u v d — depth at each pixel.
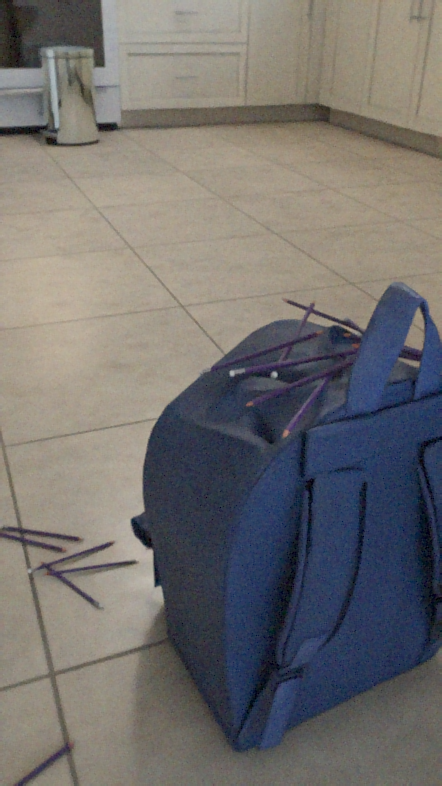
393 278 1.814
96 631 0.790
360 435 0.513
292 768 0.653
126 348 1.424
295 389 0.537
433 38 3.052
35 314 1.565
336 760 0.661
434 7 3.014
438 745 0.676
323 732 0.686
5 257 1.898
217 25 3.649
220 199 2.487
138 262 1.883
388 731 0.688
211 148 3.322
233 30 3.690
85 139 3.315
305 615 0.542
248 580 0.547
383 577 0.639
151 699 0.715
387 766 0.657
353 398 0.509
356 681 0.703
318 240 2.087
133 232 2.120
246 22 3.688
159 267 1.852
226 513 0.527
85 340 1.453
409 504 0.605
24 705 0.706
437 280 1.808
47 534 0.925
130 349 1.420
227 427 0.555
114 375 1.322
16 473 1.046
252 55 3.781
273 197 2.527
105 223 2.198
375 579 0.634
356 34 3.578
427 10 3.046
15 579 0.857
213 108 3.919
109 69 3.502
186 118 3.890
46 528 0.940
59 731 0.681
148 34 3.540
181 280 1.770
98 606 0.818
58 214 2.278
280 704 0.598
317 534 0.522
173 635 0.748
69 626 0.795
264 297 1.681
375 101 3.523
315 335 0.574
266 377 0.585
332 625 0.568
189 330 1.506
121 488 1.020
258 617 0.575
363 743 0.677
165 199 2.472
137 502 0.992
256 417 0.560
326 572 0.533
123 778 0.642
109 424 1.171
